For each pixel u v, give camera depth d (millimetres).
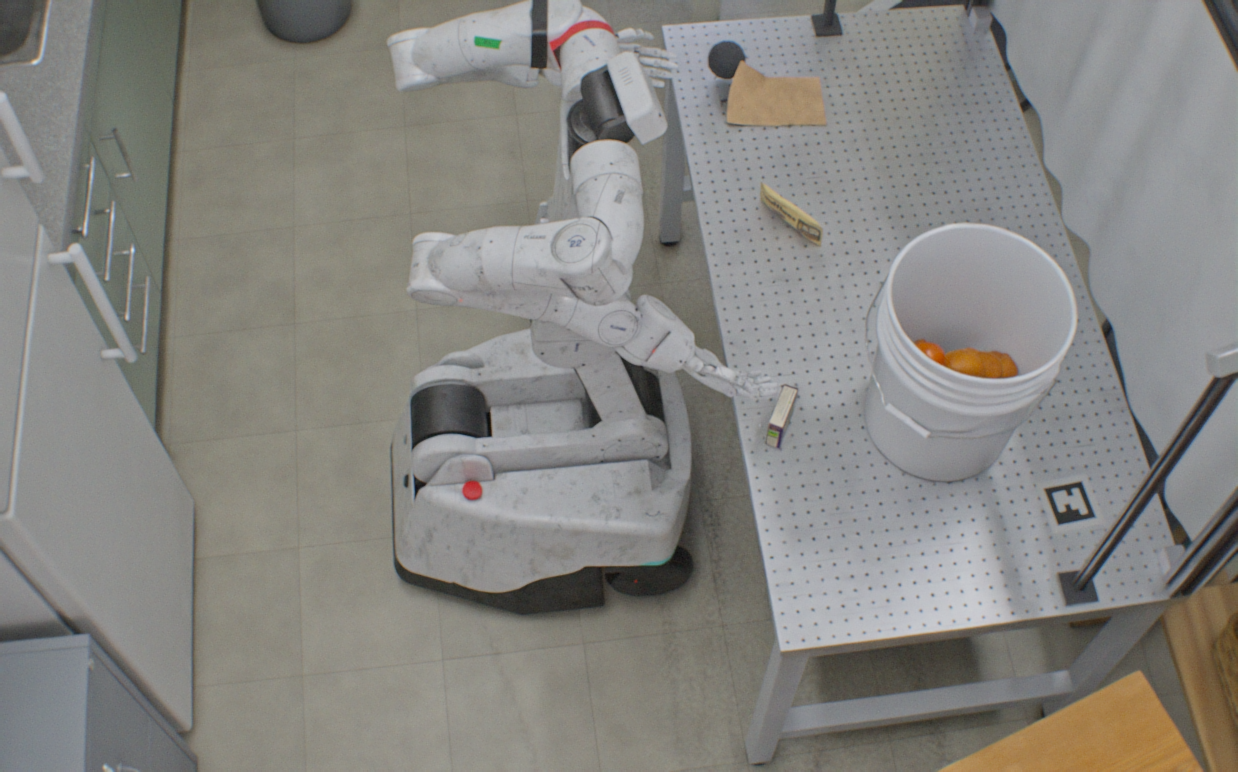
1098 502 2384
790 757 2871
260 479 3208
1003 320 2381
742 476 3221
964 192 2746
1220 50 2033
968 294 2380
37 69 2666
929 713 2699
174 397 3323
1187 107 2159
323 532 3138
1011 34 2920
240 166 3706
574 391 2906
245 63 3909
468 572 2906
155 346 3194
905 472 2414
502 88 3856
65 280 2350
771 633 3018
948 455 2313
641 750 2879
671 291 3495
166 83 3564
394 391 3336
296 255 3549
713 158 2785
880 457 2430
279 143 3749
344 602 3049
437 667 2972
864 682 2959
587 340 2443
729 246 2670
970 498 2388
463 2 4037
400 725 2902
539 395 2905
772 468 2417
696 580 3084
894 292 2282
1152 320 2384
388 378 3355
